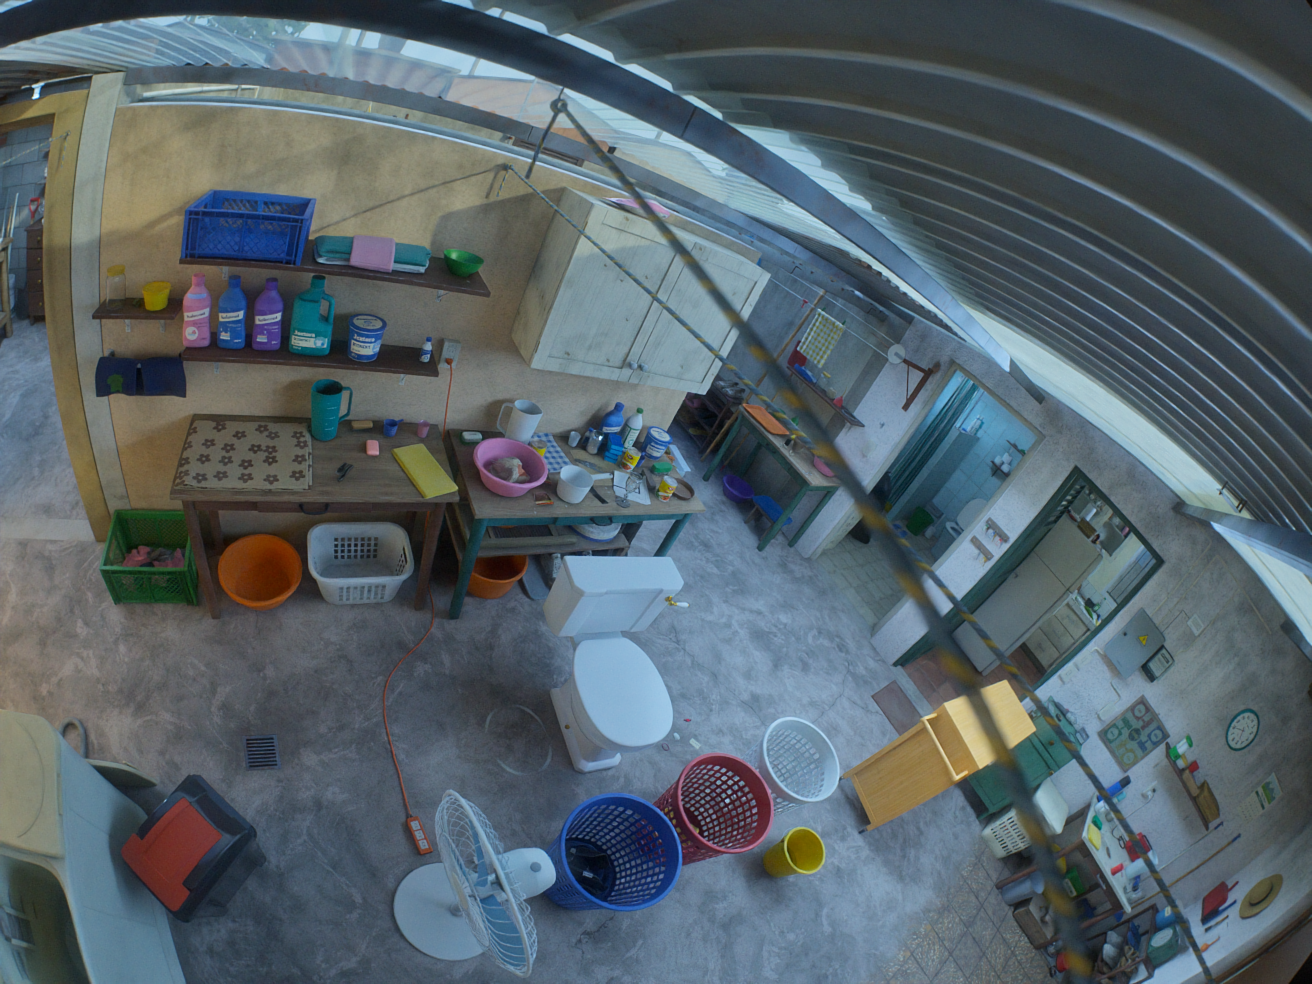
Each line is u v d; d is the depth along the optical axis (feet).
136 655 4.370
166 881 1.981
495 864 2.117
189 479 4.252
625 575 6.384
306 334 4.909
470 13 1.417
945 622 0.505
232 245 3.719
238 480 4.662
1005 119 0.993
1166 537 6.101
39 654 3.203
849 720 9.353
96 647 3.990
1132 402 3.271
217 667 5.062
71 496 5.060
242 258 3.648
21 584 3.509
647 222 5.563
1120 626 6.783
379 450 6.224
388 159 4.464
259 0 0.933
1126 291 1.641
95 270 3.139
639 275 5.995
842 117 1.832
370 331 5.231
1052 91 0.658
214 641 5.295
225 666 5.145
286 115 3.518
